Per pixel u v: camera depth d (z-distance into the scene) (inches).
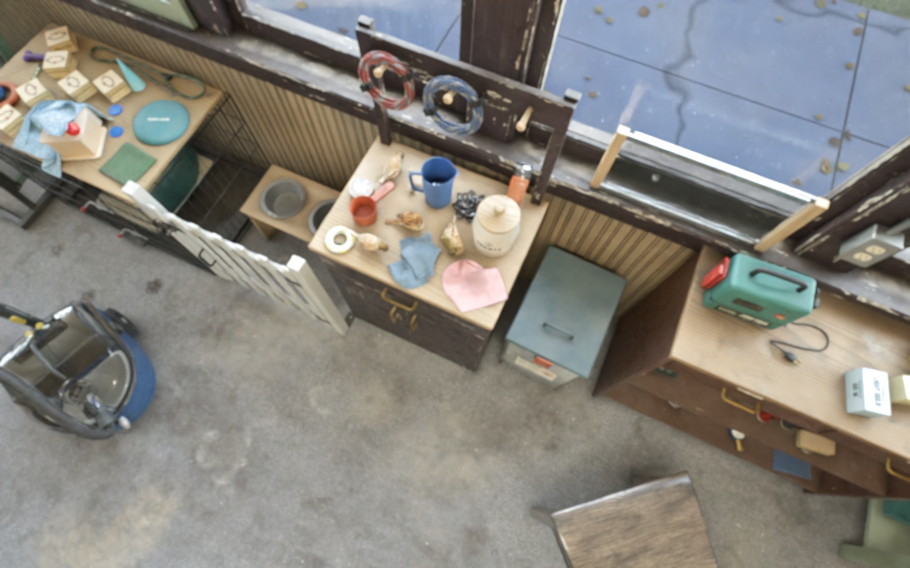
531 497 78.47
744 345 53.92
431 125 60.90
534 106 45.66
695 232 55.53
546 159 52.67
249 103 79.85
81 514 77.37
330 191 85.62
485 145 59.82
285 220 83.48
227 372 85.70
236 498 78.28
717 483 79.32
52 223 96.41
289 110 76.15
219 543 75.93
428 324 67.47
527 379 85.38
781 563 75.16
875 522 73.03
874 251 46.68
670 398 68.61
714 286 53.42
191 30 66.26
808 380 52.52
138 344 87.50
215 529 76.64
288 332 88.40
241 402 83.82
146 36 75.66
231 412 83.20
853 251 47.90
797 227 49.08
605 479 79.49
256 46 65.62
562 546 60.74
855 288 53.07
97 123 72.02
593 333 66.85
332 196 85.25
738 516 77.54
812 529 76.89
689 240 59.47
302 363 86.33
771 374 52.75
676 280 65.00
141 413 79.32
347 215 60.65
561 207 66.65
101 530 76.54
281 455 80.69
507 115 55.48
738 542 76.19
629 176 53.76
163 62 80.60
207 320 89.18
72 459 80.36
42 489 78.69
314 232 82.48
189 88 75.90
